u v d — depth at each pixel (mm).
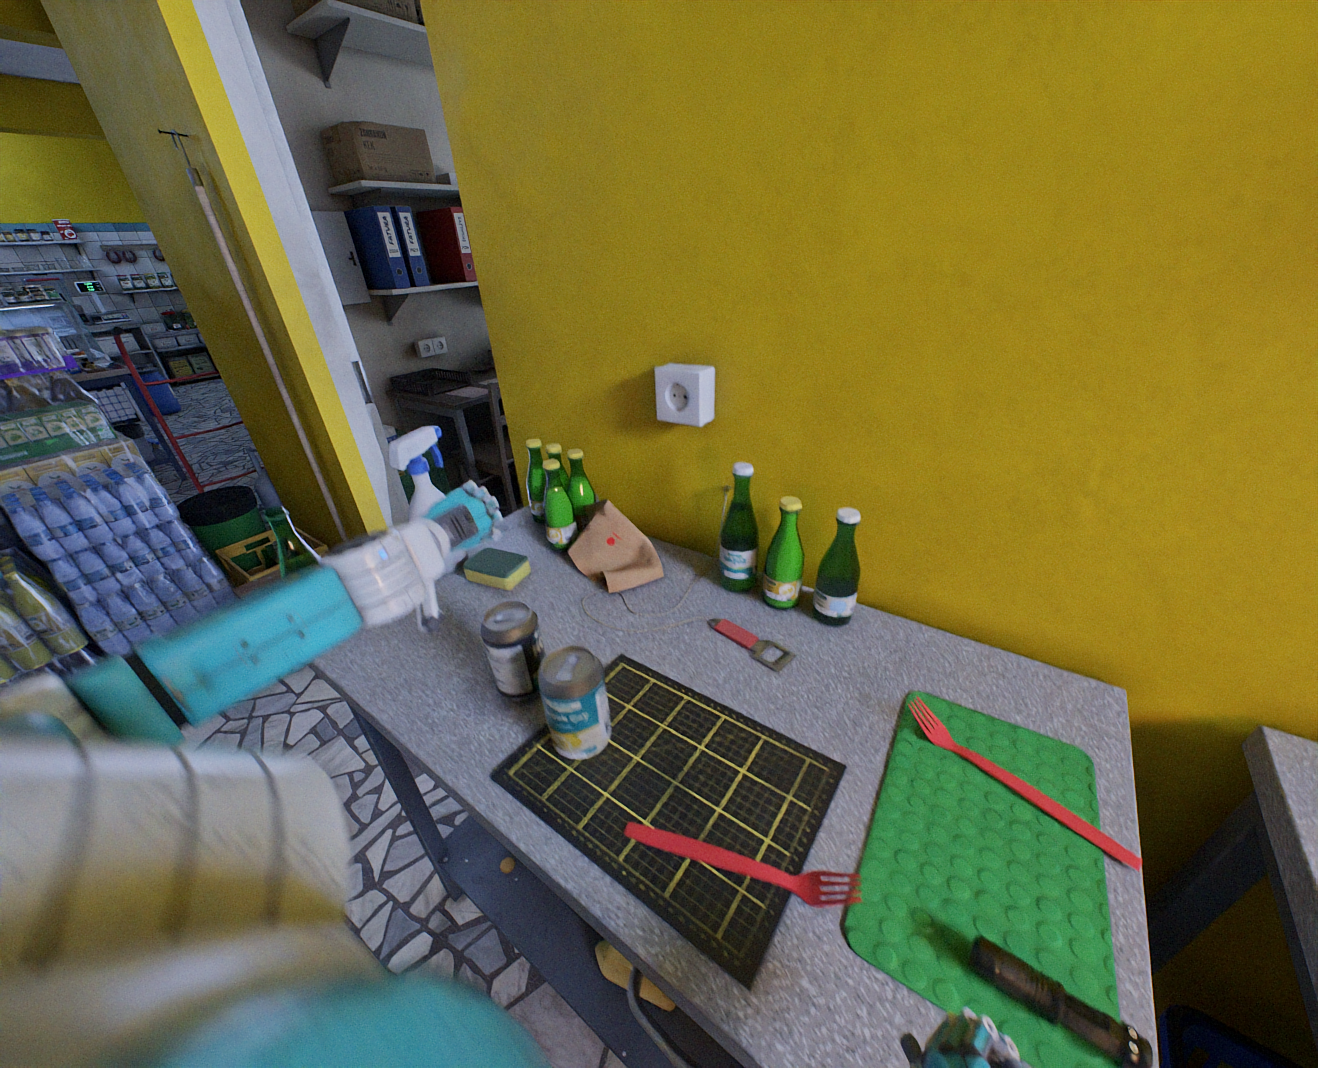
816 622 707
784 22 512
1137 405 481
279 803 119
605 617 744
